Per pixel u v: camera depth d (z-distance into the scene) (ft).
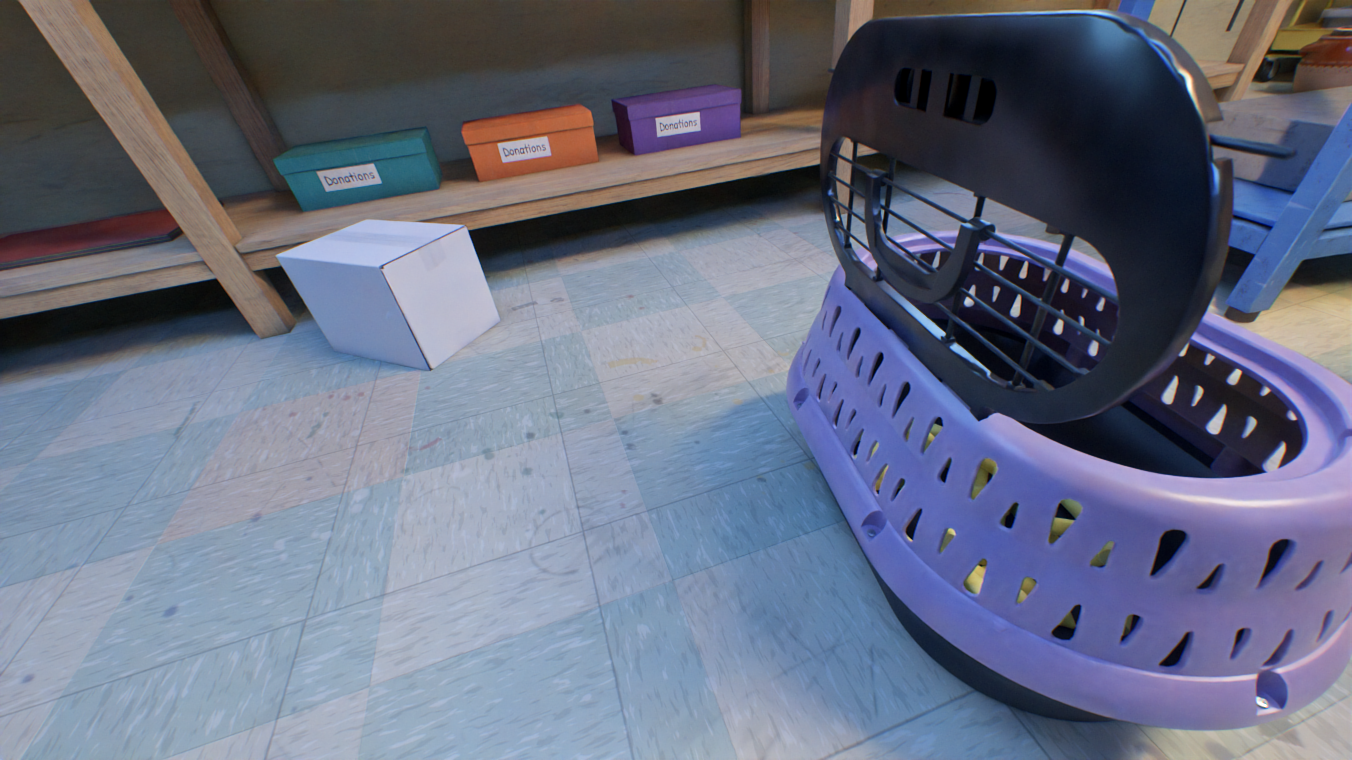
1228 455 1.400
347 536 2.081
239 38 4.124
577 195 3.829
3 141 4.032
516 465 2.329
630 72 5.128
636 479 2.186
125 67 2.785
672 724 1.415
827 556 1.796
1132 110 0.629
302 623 1.779
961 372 1.084
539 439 2.463
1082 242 3.663
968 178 0.947
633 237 4.646
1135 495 0.875
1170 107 0.587
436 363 3.091
